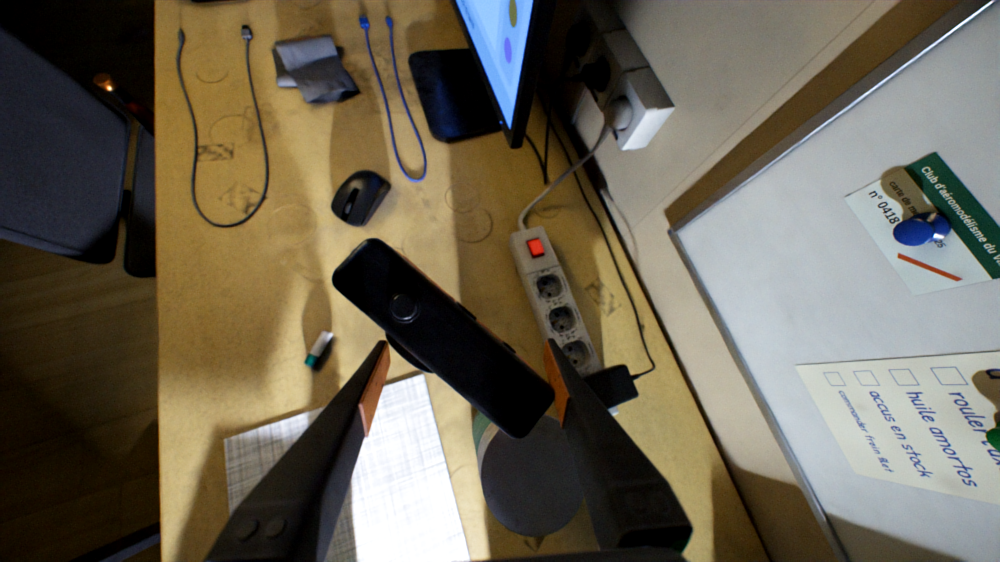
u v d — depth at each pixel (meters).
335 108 0.578
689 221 0.402
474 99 0.608
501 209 0.550
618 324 0.507
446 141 0.578
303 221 0.500
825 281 0.282
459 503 0.402
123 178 0.769
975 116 0.186
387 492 0.396
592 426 0.113
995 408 0.208
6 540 0.874
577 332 0.453
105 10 1.515
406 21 0.674
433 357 0.139
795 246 0.298
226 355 0.426
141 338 1.079
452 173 0.562
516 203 0.558
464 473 0.414
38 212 0.587
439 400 0.439
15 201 0.558
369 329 0.459
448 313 0.141
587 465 0.108
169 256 0.459
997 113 0.179
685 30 0.354
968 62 0.184
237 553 0.073
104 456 0.962
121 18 1.511
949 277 0.212
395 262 0.140
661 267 0.494
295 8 0.648
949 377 0.224
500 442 0.215
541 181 0.580
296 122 0.559
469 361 0.141
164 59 0.569
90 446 0.966
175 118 0.533
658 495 0.090
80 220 0.653
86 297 1.099
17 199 0.561
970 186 0.195
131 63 1.434
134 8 1.540
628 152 0.495
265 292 0.458
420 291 0.141
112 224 0.716
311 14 0.648
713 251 0.385
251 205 0.499
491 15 0.375
